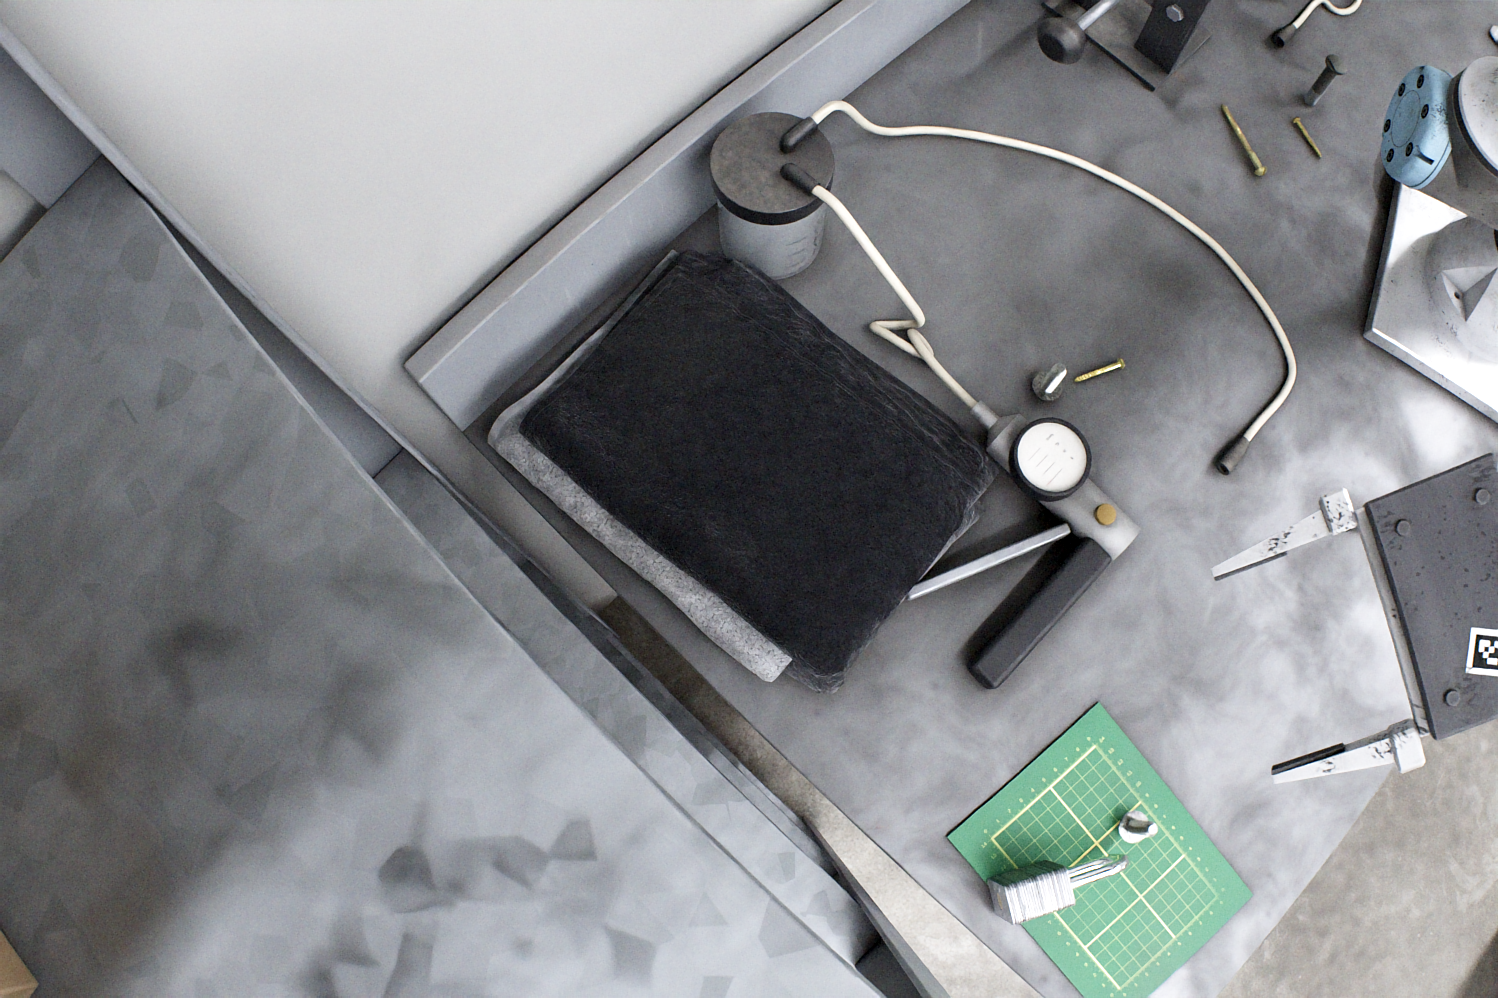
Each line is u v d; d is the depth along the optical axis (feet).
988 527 2.257
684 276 2.230
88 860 0.836
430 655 0.885
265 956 0.822
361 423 2.009
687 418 2.145
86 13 0.878
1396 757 1.141
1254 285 2.395
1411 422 2.322
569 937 0.833
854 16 2.179
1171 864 2.087
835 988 0.825
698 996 0.823
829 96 2.420
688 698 5.095
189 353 0.948
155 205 1.033
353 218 1.583
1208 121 2.503
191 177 1.218
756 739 5.053
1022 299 2.376
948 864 2.101
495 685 0.880
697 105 2.176
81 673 0.876
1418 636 1.117
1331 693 2.175
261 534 0.908
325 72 1.278
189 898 0.832
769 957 0.831
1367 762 1.169
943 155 2.461
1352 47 2.589
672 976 0.827
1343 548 2.250
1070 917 2.065
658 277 2.267
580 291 2.237
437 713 0.874
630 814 0.857
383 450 2.165
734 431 2.139
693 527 2.068
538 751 0.868
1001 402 2.320
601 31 1.705
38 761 0.856
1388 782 4.979
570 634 2.138
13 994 0.759
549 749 0.869
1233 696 2.176
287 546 0.905
